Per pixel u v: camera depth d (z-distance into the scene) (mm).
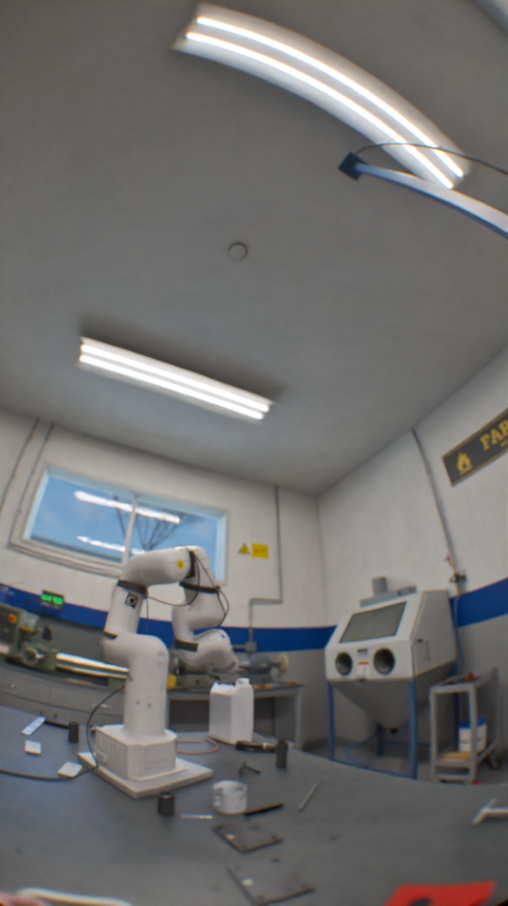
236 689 662
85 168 1006
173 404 2484
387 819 172
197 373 2222
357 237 1384
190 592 658
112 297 1681
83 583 2099
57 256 1398
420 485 2423
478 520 1821
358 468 3237
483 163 256
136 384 2200
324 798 266
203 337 1967
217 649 617
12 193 999
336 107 787
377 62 550
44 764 260
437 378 2187
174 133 931
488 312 1638
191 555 662
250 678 2051
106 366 2033
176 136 946
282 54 572
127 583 627
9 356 1959
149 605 2262
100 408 2503
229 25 432
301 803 259
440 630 1584
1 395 2299
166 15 352
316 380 2271
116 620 569
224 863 117
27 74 430
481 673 1256
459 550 1892
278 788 318
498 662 1258
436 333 1849
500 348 1866
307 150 1015
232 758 466
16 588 1791
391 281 1582
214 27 438
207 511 3080
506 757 790
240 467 3245
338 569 3041
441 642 1531
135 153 993
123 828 157
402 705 1355
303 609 2873
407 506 2492
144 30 412
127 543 2545
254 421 2559
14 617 1416
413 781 256
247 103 819
